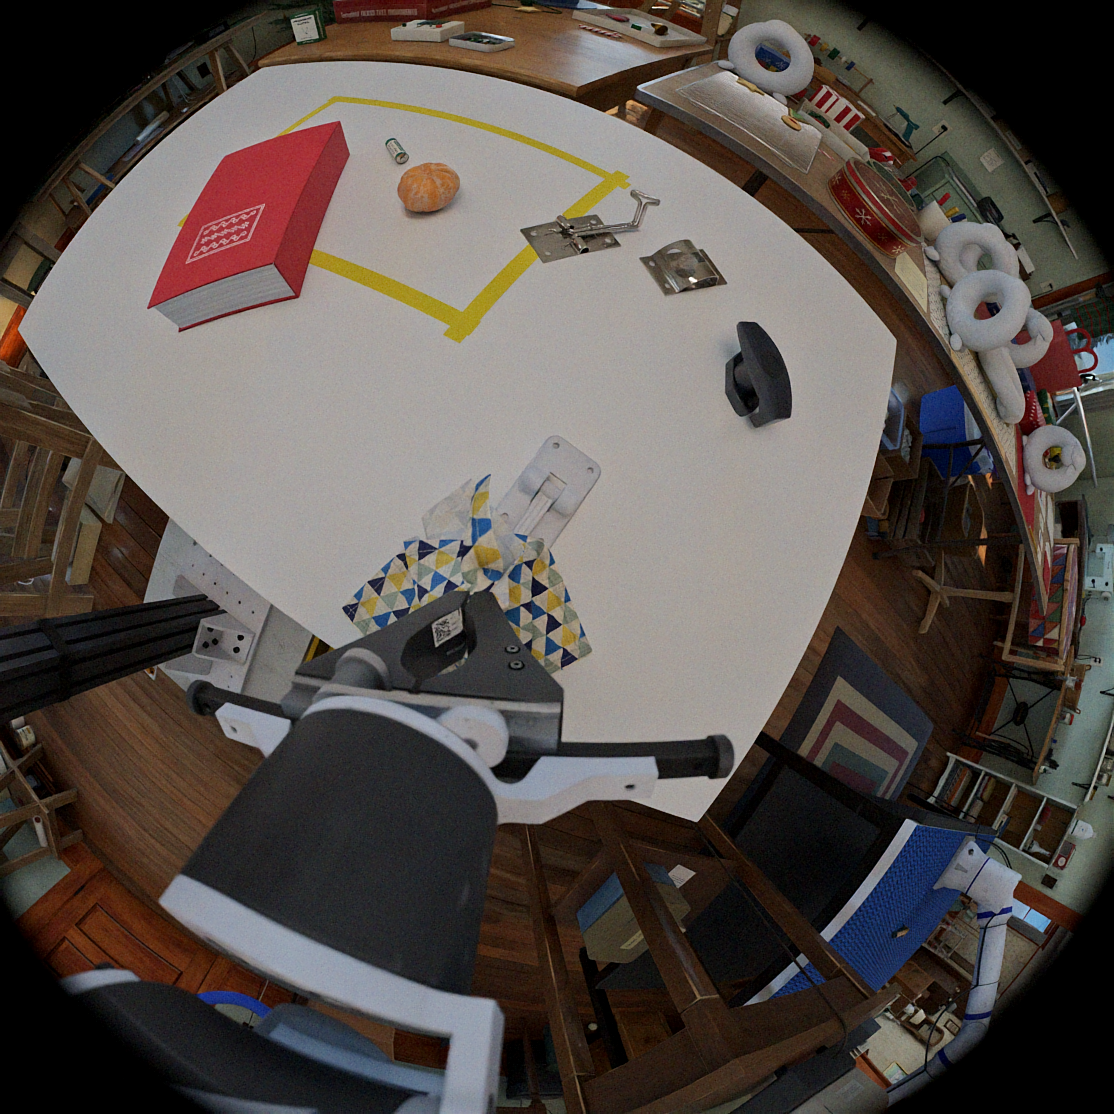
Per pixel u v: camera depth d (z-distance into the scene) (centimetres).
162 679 83.9
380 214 24.3
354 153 22.8
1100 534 76.4
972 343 32.3
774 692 32.0
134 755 80.6
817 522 32.0
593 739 29.3
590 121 26.6
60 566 58.1
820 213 32.9
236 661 45.1
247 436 24.0
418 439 26.3
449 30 20.2
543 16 23.9
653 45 28.1
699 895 69.1
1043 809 61.0
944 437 111.6
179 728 85.2
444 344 26.2
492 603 16.0
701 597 30.2
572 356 27.7
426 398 26.2
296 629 49.1
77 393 18.8
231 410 23.5
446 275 25.8
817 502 32.0
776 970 49.3
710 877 69.1
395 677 10.4
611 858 58.5
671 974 30.8
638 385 28.6
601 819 69.3
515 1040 110.1
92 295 17.2
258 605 47.0
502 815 7.7
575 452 27.6
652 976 91.4
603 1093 18.6
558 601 28.2
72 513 58.6
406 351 25.7
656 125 64.7
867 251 33.3
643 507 29.1
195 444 23.0
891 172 30.1
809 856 98.4
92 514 74.8
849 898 49.0
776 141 28.3
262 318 23.3
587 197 27.1
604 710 29.3
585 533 28.5
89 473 61.0
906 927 53.9
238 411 23.6
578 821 107.3
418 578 24.1
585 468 27.7
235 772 89.2
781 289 30.9
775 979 46.9
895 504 122.5
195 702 9.0
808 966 44.6
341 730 6.1
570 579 28.4
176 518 23.0
